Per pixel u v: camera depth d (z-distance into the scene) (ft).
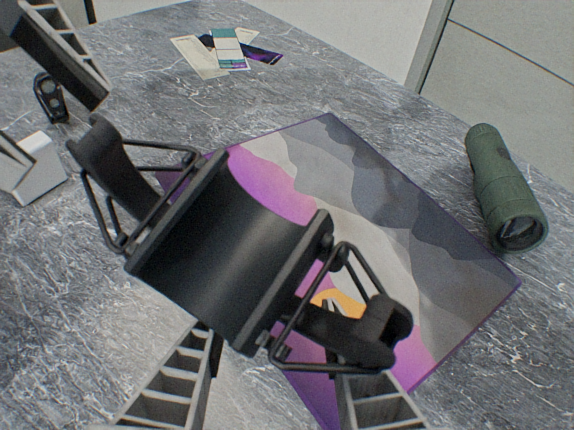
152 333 1.317
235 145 2.048
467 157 2.248
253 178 1.893
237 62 2.687
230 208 0.344
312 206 1.812
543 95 2.977
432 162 2.167
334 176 1.971
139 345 1.280
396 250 1.691
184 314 1.382
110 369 1.209
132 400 0.299
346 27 3.561
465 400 1.268
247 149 2.037
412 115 2.485
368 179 1.987
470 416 1.229
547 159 3.213
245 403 1.197
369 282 1.562
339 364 0.300
